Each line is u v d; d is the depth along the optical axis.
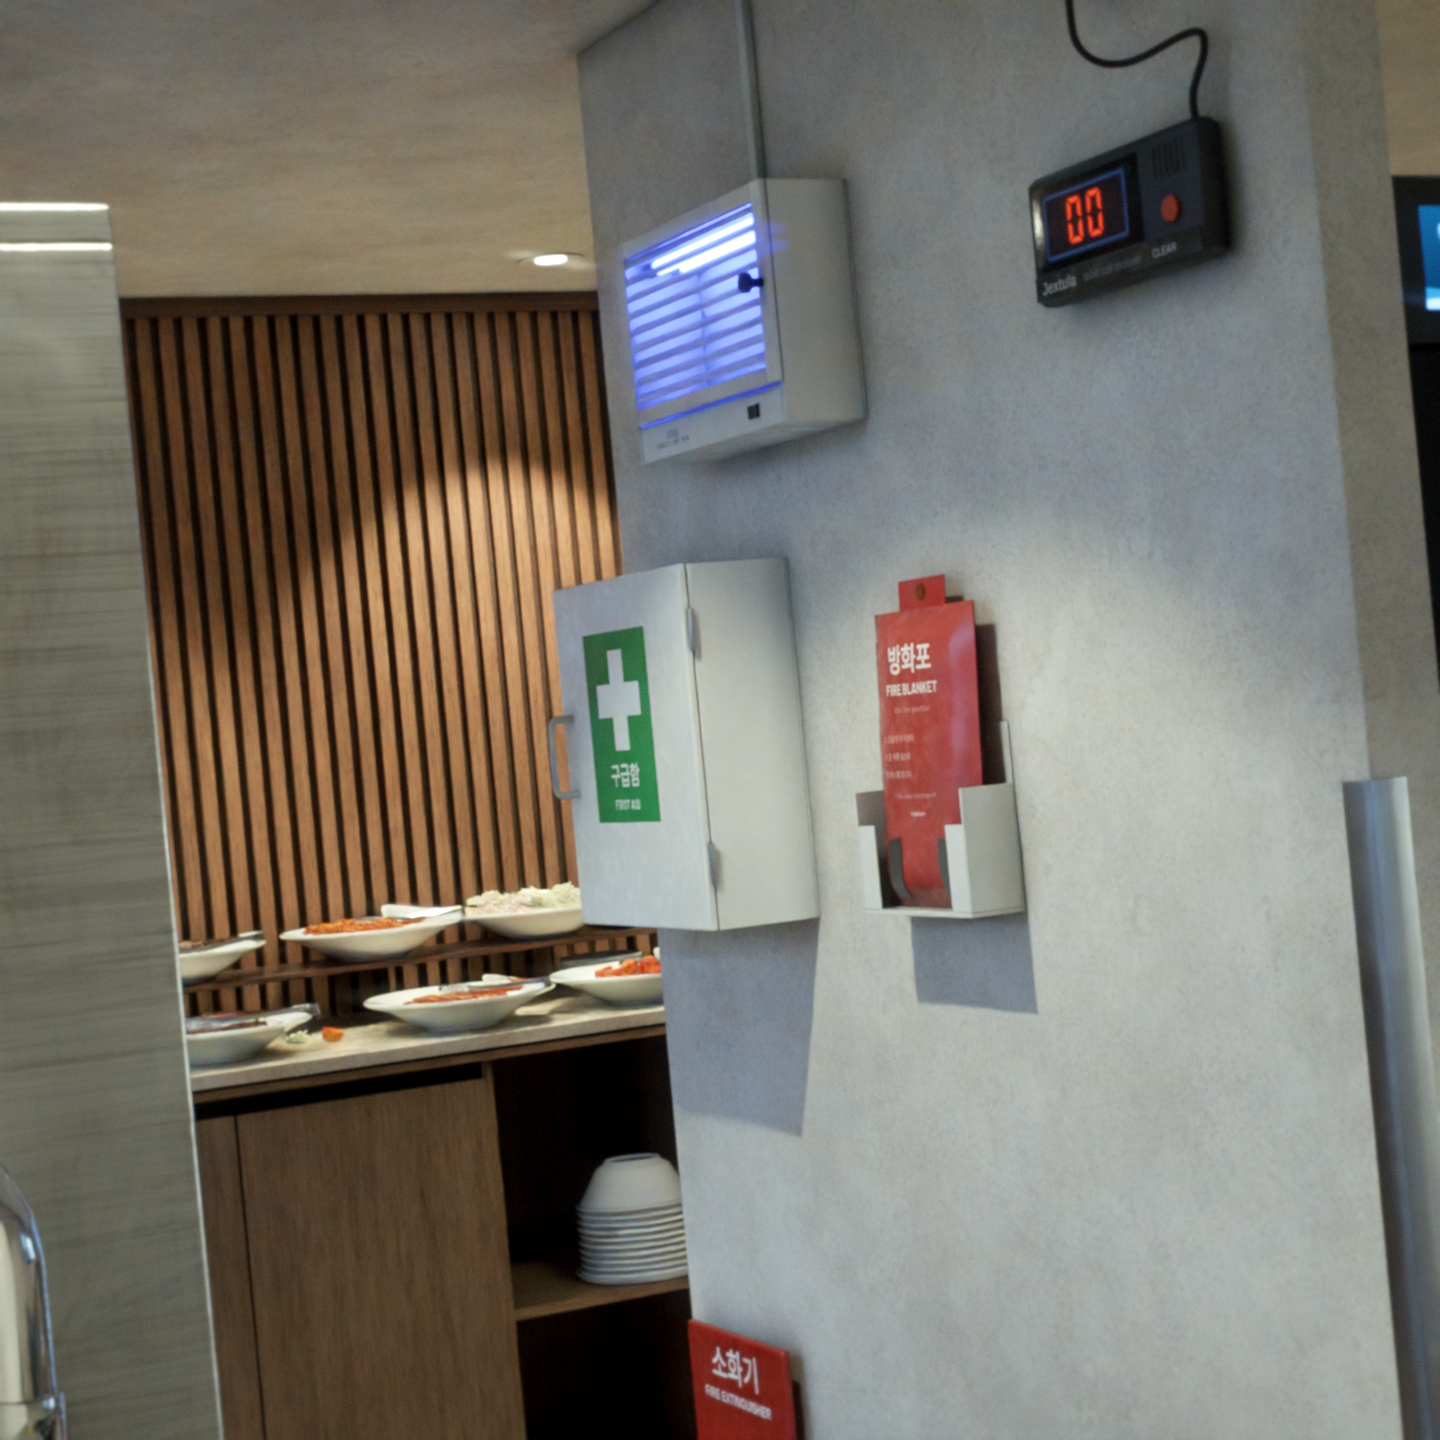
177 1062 1.375
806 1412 3.180
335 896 5.008
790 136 2.967
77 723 1.360
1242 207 2.290
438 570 5.123
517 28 3.288
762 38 3.005
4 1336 0.918
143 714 1.375
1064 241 2.458
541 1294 4.592
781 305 2.827
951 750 2.687
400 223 4.431
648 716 3.086
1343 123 2.220
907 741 2.755
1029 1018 2.685
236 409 4.968
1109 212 2.394
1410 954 2.212
